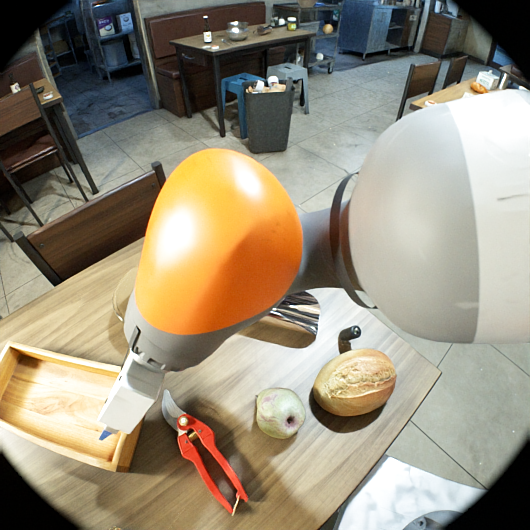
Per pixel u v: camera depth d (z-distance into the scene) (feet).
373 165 0.466
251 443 1.405
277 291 0.709
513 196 0.297
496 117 0.326
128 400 0.855
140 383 0.864
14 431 1.229
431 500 1.577
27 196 6.290
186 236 0.599
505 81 5.236
